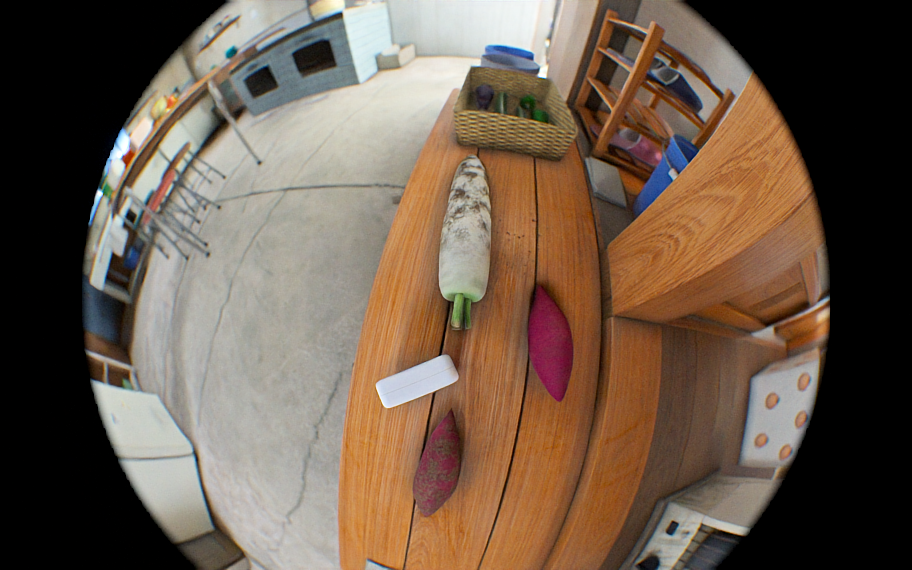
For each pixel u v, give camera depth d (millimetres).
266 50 511
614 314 301
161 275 642
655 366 279
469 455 276
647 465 228
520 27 857
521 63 537
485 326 331
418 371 226
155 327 537
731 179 78
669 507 165
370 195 719
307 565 300
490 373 312
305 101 1057
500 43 1055
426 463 234
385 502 248
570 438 281
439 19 867
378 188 728
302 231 680
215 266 646
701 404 250
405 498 252
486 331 329
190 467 294
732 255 95
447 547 222
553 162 439
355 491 251
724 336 290
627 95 252
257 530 320
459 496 256
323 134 863
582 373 310
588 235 381
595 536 191
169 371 481
